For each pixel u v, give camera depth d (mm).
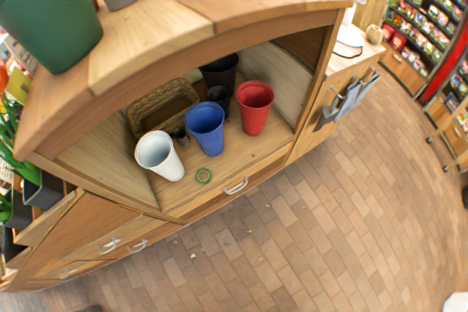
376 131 1325
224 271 1061
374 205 1085
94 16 199
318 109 671
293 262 1031
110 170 463
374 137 1305
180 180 751
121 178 510
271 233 1131
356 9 1614
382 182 1141
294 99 671
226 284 1023
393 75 1557
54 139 210
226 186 832
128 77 218
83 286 1040
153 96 846
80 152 347
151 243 1071
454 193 886
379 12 1323
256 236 1135
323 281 941
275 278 1004
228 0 235
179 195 726
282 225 1143
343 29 523
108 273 1093
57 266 617
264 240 1118
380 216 1042
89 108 216
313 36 409
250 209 1213
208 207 984
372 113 1406
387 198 1084
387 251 918
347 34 518
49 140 205
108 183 417
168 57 227
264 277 1017
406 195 1052
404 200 1040
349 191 1164
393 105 1417
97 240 589
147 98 834
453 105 846
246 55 803
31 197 266
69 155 299
